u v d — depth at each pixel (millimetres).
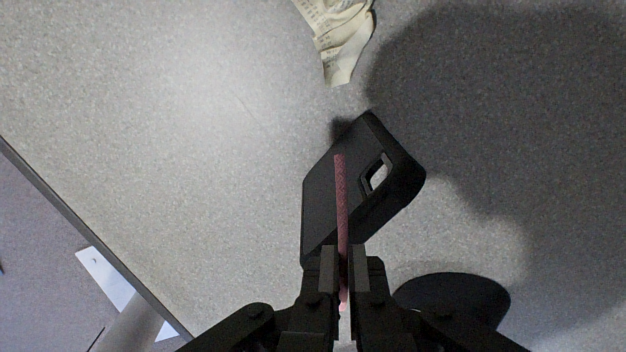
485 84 287
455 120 301
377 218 182
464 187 328
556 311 386
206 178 343
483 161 316
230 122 316
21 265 1365
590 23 262
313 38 280
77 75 307
